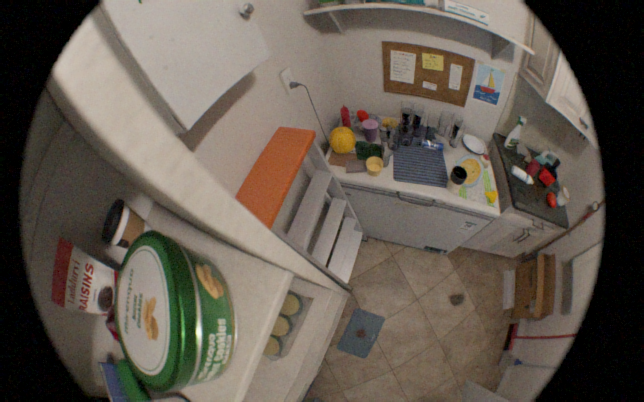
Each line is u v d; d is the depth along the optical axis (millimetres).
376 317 1270
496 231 837
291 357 382
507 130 679
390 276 1407
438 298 1185
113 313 119
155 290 117
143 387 105
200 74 237
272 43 510
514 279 885
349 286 1344
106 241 168
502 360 555
